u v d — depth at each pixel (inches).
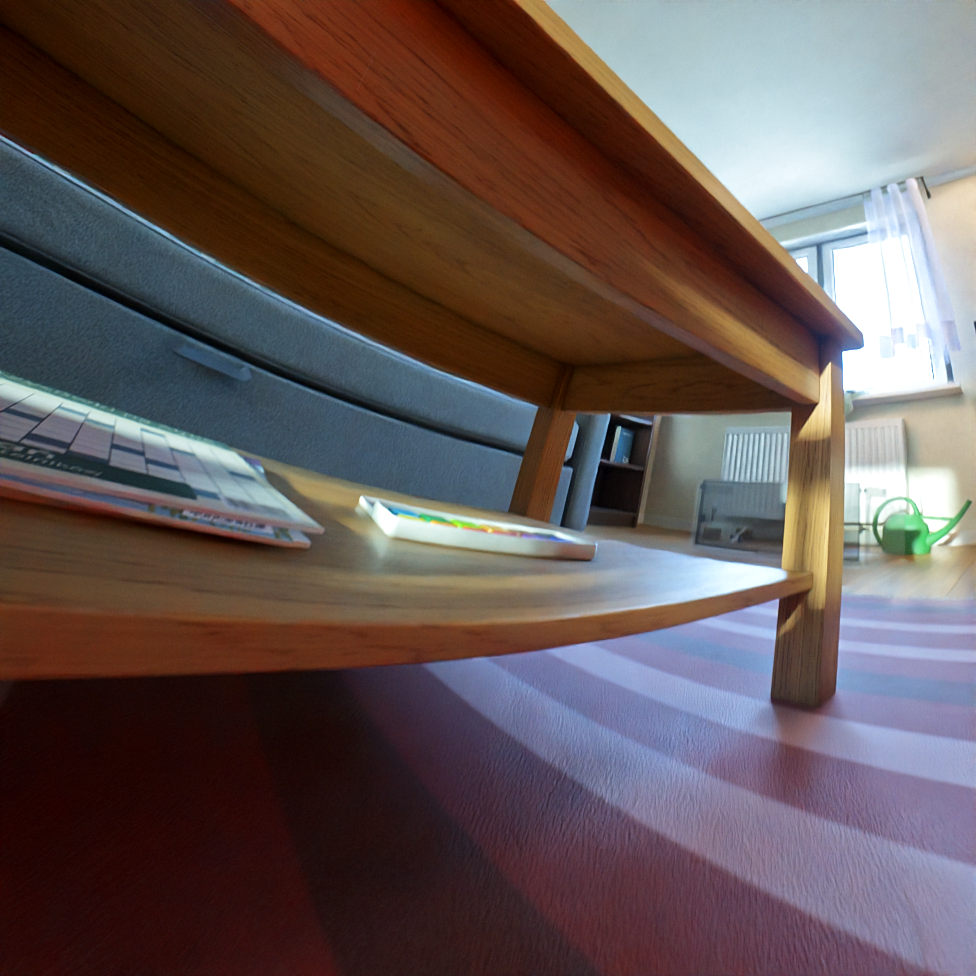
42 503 2.31
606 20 85.36
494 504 33.84
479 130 7.81
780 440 84.82
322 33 5.31
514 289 18.33
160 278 18.56
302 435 23.37
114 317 15.58
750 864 3.02
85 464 3.27
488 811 3.45
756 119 105.26
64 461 3.01
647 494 92.84
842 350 20.17
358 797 3.02
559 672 9.56
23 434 3.03
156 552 2.67
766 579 10.70
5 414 3.25
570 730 6.39
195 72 8.76
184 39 7.75
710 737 6.79
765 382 14.99
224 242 12.87
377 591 4.24
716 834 3.61
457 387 36.28
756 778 5.20
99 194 16.56
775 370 14.88
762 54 90.10
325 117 10.35
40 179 13.25
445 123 7.17
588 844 3.16
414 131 6.58
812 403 17.24
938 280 85.69
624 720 7.24
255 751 3.14
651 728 6.99
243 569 3.25
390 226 15.07
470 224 14.34
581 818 3.68
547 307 19.53
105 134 9.35
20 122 6.99
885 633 15.84
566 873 2.59
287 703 4.50
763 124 106.36
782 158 115.26
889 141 106.68
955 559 41.25
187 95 9.54
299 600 3.11
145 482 3.77
